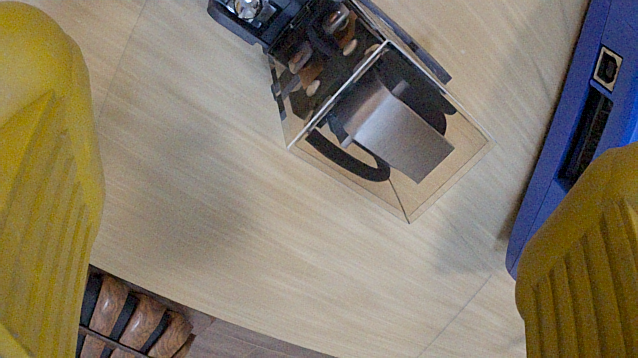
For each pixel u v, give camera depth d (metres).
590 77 0.133
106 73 0.116
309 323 0.209
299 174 0.153
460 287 0.217
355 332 0.222
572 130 0.146
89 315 0.704
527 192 0.174
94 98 0.119
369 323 0.219
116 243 0.155
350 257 0.185
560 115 0.151
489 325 0.252
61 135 0.050
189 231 0.159
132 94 0.122
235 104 0.132
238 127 0.137
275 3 0.087
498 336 0.265
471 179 0.171
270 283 0.185
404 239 0.184
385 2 0.121
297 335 0.214
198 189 0.148
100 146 0.130
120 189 0.141
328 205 0.164
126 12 0.107
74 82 0.050
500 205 0.185
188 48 0.118
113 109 0.123
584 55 0.134
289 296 0.193
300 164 0.151
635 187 0.057
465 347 0.263
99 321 0.703
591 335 0.056
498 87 0.147
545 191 0.163
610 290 0.055
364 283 0.197
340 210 0.167
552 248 0.074
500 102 0.151
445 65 0.138
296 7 0.089
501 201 0.183
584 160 0.153
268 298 0.191
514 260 0.184
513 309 0.247
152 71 0.119
